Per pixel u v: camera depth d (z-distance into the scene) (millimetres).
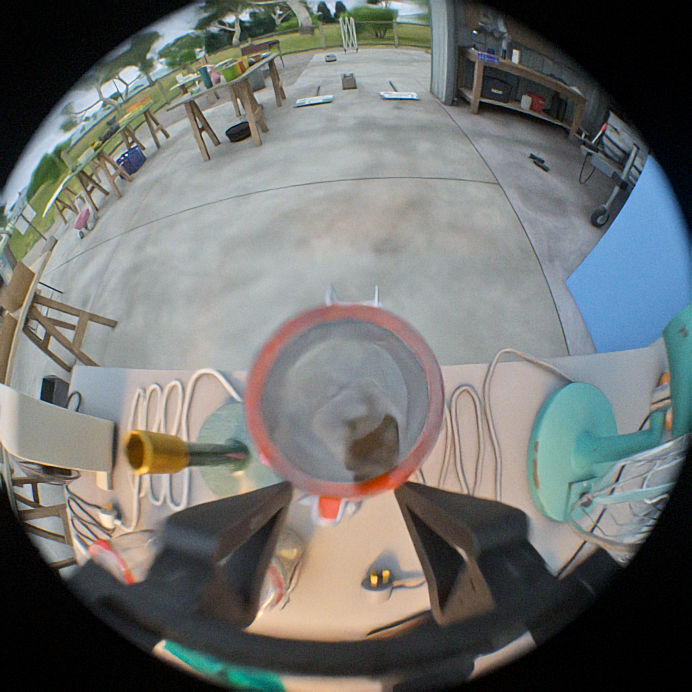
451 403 318
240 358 1224
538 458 256
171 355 1284
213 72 1298
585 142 853
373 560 258
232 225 1600
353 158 1743
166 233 1712
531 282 1188
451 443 304
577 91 1085
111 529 282
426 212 1439
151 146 2910
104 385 400
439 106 2130
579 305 1082
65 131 10076
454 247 1320
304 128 2082
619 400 270
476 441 299
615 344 840
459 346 1117
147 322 1399
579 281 1040
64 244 2291
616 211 1350
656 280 492
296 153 1875
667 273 408
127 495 313
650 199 369
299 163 1798
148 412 367
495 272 1235
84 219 1970
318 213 1527
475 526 54
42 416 200
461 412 316
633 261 616
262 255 1450
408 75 2807
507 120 1990
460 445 301
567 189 1465
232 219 1626
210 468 292
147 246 1700
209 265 1487
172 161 2327
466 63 1787
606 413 253
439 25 1205
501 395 316
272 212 1590
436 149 1720
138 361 1303
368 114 2094
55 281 1952
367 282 1294
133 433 150
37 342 1047
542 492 238
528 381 316
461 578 51
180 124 3089
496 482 270
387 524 275
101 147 1646
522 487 264
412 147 1750
